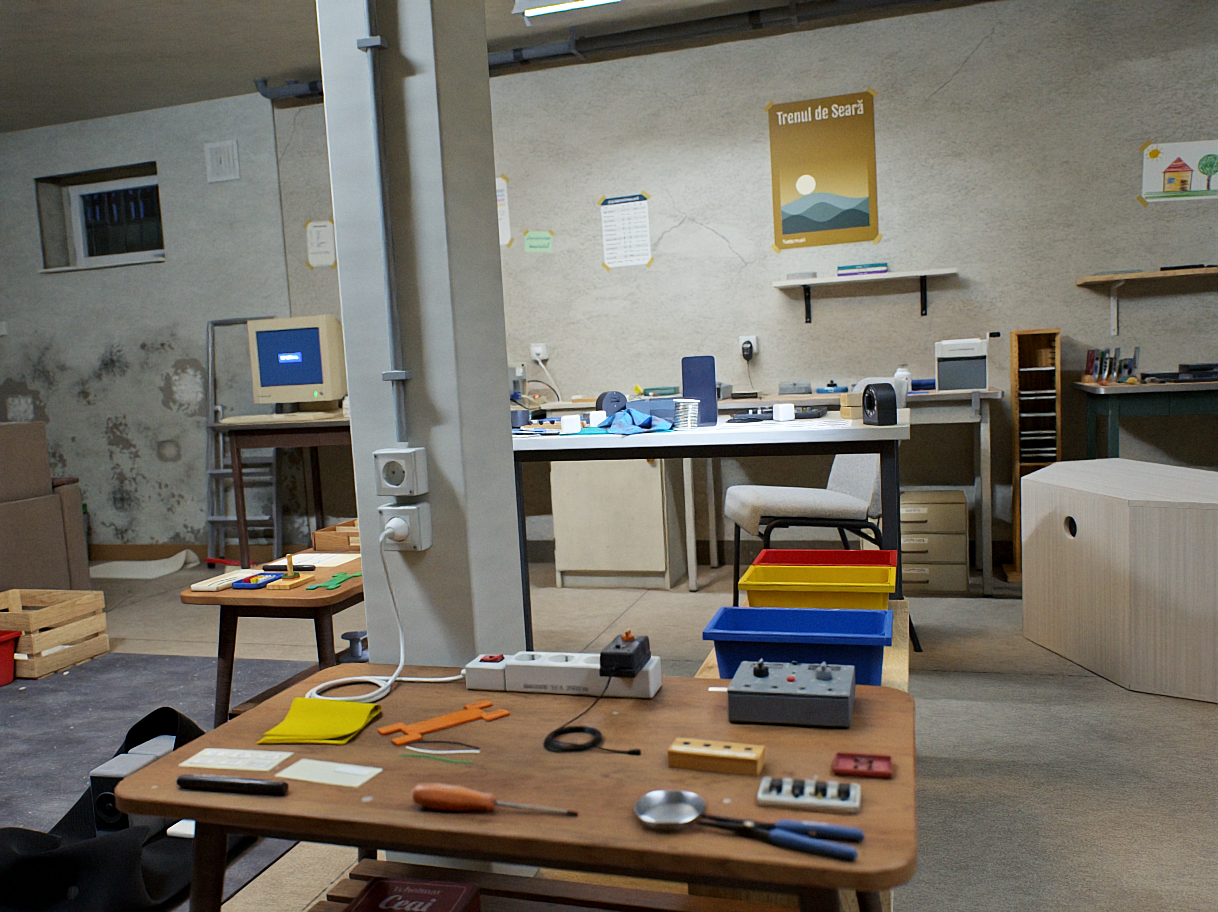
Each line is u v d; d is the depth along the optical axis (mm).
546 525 4546
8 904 1690
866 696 1299
